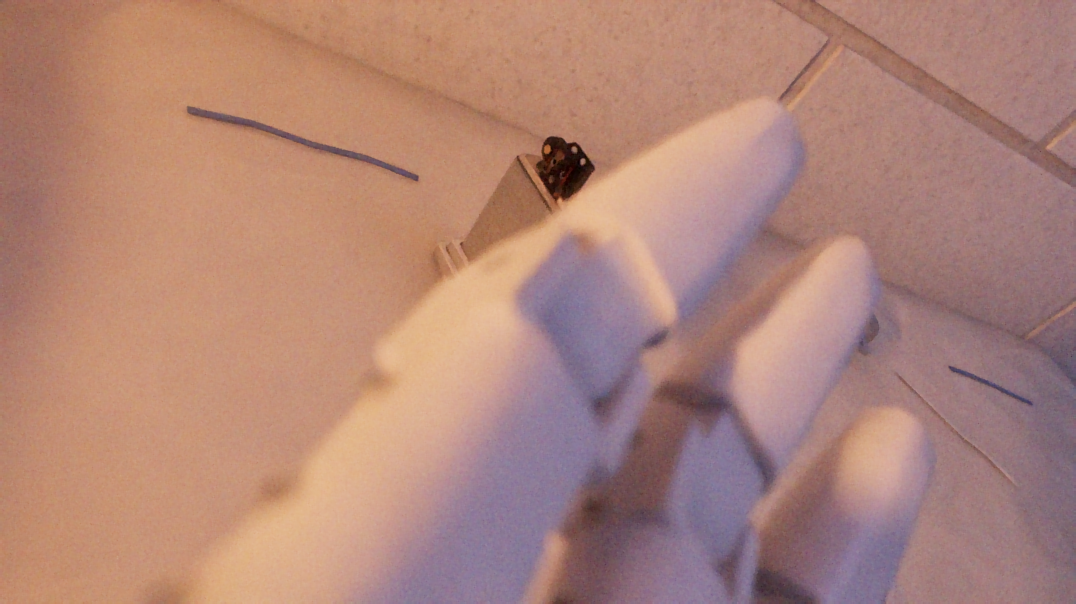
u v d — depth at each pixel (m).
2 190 0.219
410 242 0.304
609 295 0.053
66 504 0.171
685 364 0.069
